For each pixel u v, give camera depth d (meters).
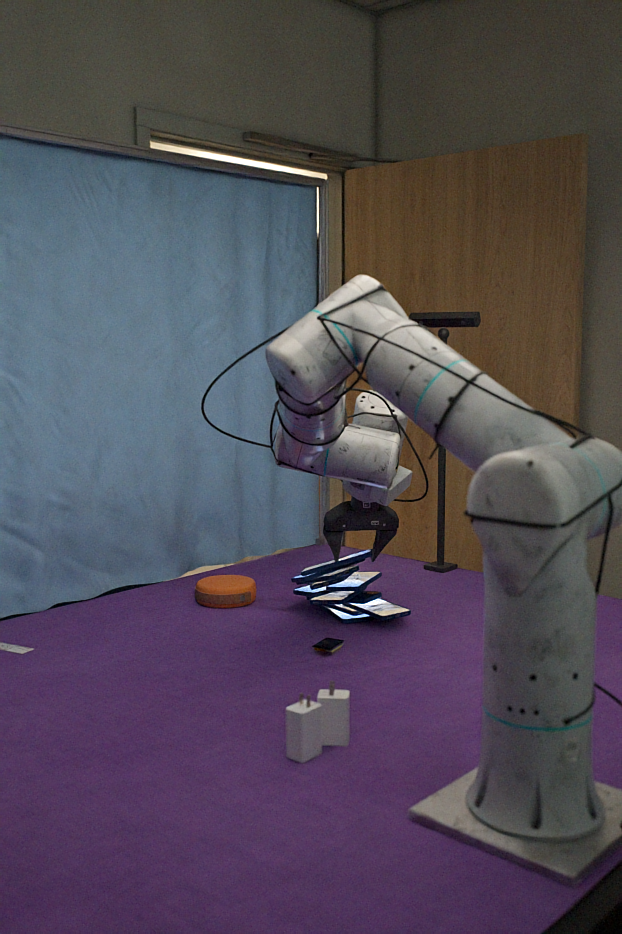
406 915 0.928
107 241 2.033
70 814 1.127
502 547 1.023
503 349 3.051
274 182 2.373
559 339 2.917
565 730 1.042
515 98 3.120
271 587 2.138
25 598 1.946
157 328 2.126
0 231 1.839
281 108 3.144
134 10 2.684
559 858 1.004
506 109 3.146
